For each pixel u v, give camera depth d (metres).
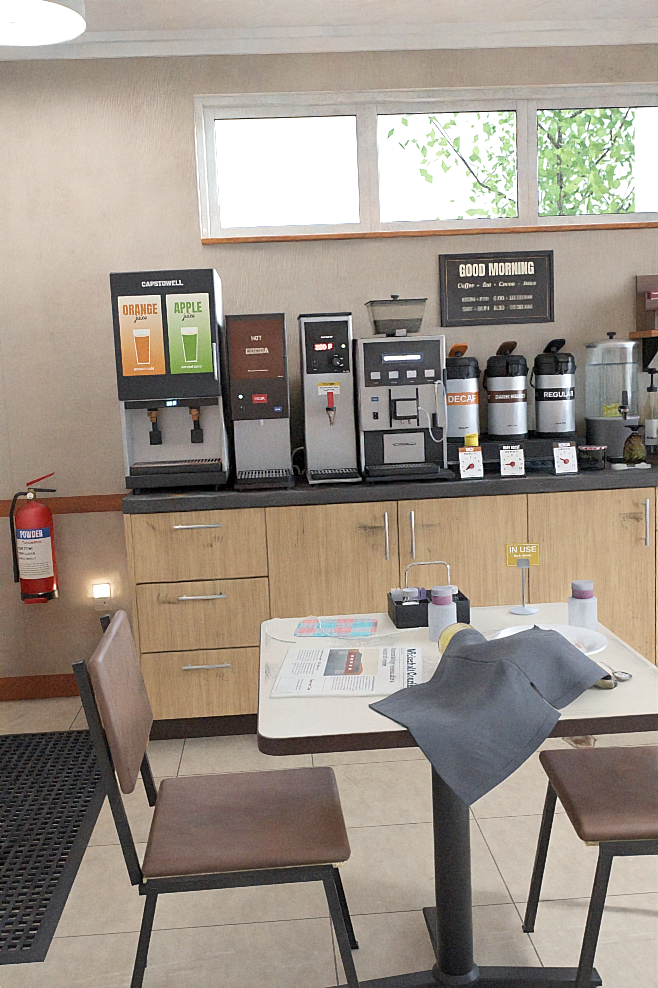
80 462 4.037
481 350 4.081
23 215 3.899
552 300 4.056
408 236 3.986
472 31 3.873
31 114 3.853
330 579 3.513
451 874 2.014
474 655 1.755
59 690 4.150
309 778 2.140
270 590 3.504
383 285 4.022
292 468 3.946
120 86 3.860
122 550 4.094
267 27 3.823
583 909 2.402
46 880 2.636
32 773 3.348
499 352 3.969
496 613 2.308
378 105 4.010
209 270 3.383
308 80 3.901
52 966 2.266
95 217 3.917
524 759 1.615
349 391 3.639
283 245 3.977
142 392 3.422
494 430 3.938
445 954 2.045
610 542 3.560
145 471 3.505
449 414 3.904
